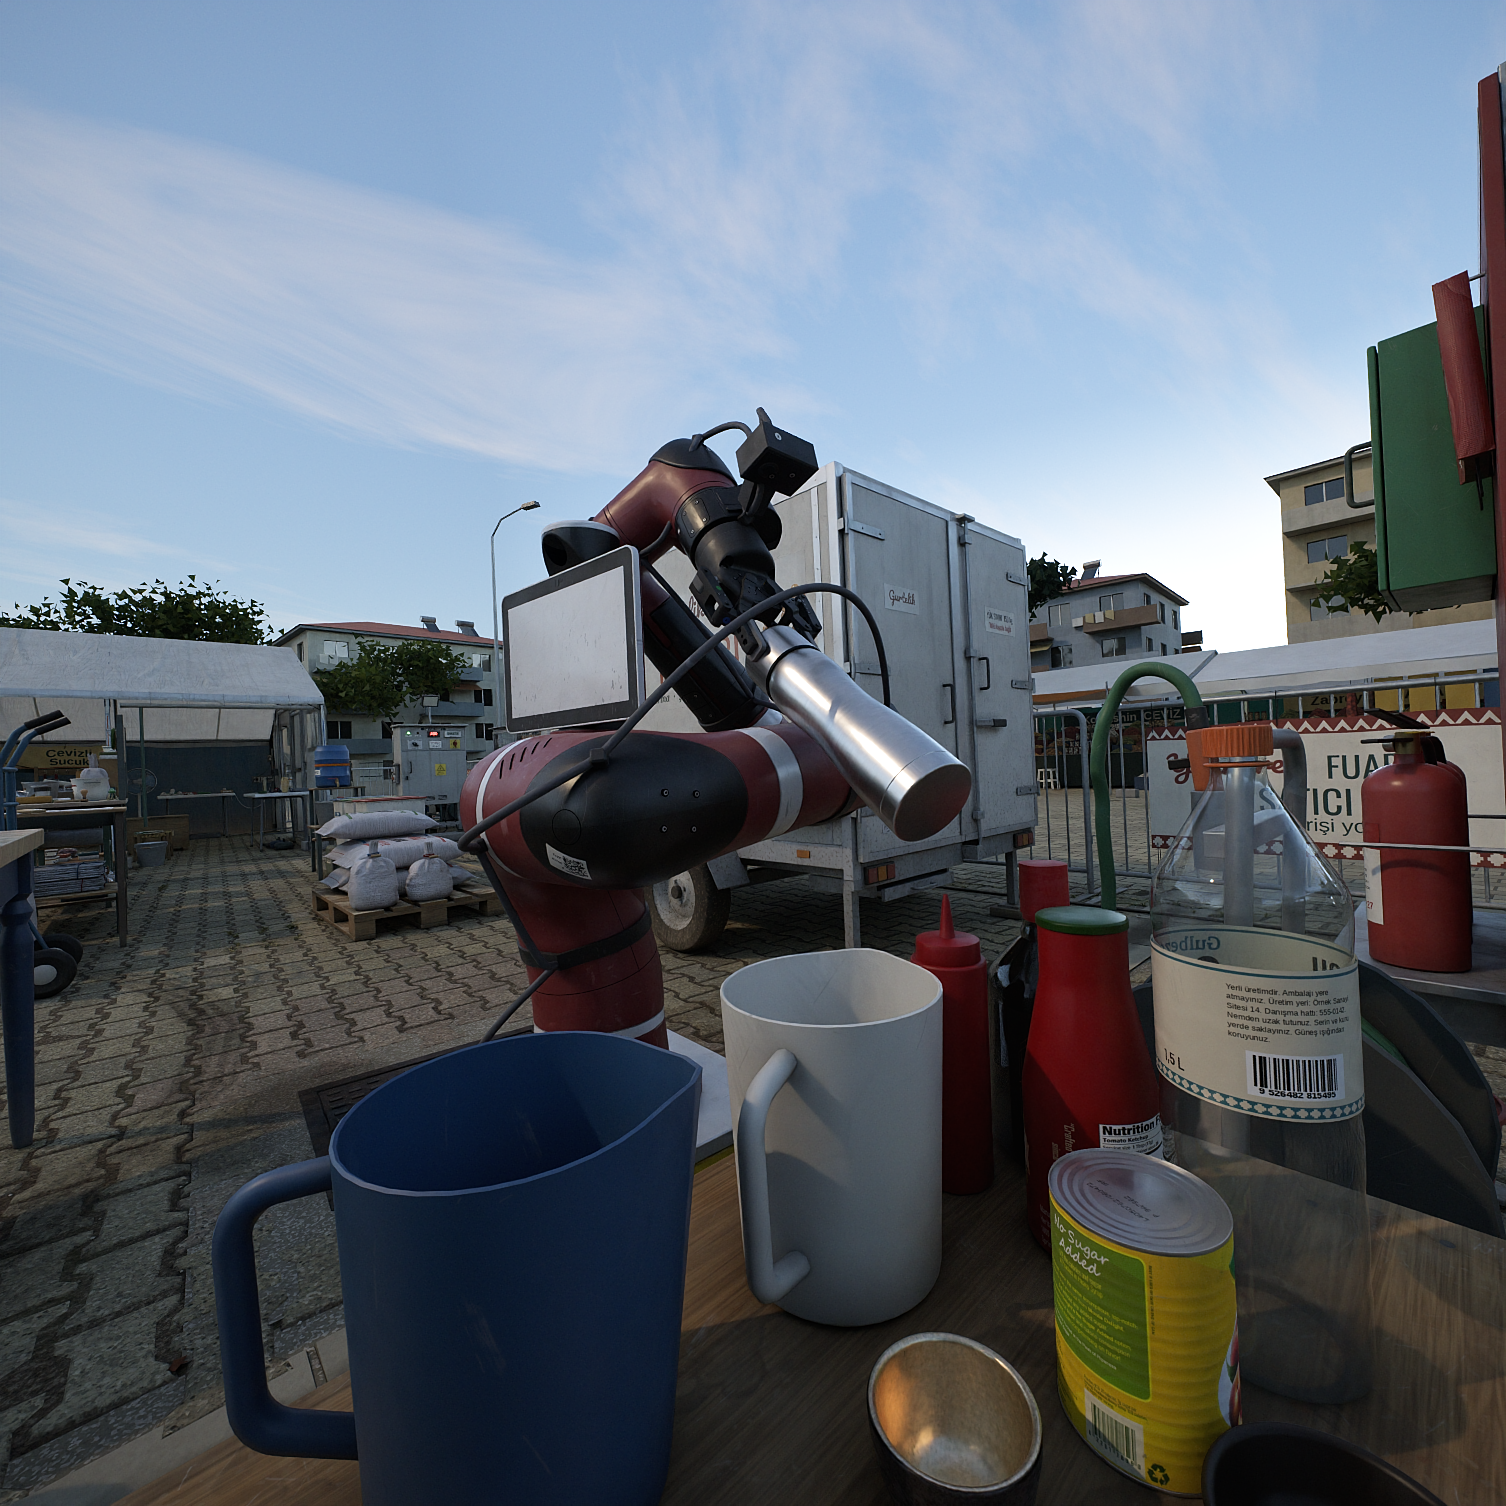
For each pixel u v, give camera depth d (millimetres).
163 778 11158
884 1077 363
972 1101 474
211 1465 309
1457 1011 954
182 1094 1875
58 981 2834
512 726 776
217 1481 302
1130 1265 284
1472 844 2774
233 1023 2413
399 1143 317
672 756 513
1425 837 953
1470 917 1062
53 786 4504
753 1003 470
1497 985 895
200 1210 1359
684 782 505
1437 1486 278
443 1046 2135
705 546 683
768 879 3463
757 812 558
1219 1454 263
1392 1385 323
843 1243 363
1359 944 1097
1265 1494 263
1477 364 898
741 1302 389
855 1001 497
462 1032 2245
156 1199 1400
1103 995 402
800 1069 363
